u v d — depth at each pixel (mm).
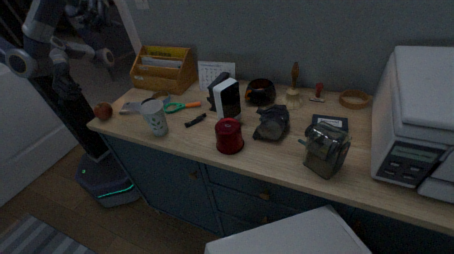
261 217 818
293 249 473
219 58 978
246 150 671
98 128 852
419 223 476
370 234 611
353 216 579
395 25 650
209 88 768
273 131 645
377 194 517
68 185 1704
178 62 945
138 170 1028
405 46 615
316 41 766
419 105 435
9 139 1581
